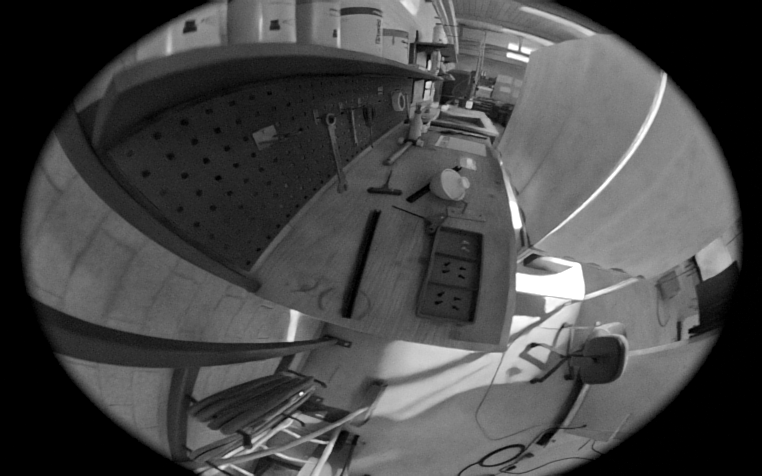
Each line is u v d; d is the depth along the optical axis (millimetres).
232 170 225
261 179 290
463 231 466
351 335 1037
